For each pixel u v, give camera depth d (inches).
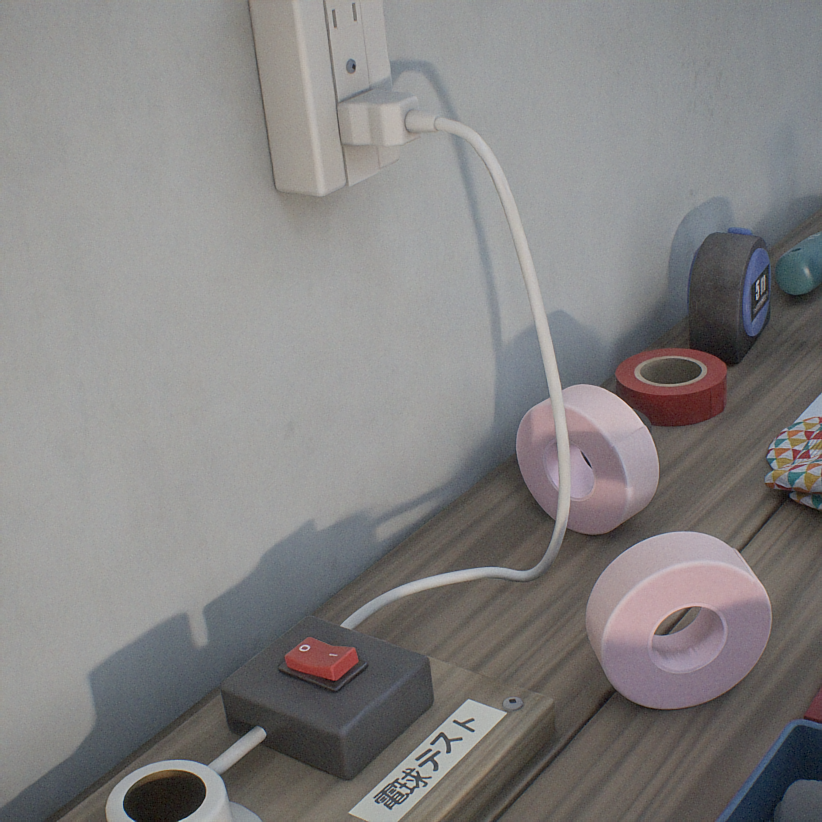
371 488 26.59
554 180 29.81
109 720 22.07
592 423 25.46
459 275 27.62
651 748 21.08
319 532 25.57
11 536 19.81
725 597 21.02
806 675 22.20
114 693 22.06
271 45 21.58
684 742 21.11
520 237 21.60
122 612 21.89
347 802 19.68
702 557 20.81
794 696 21.76
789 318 34.90
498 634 24.22
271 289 23.32
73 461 20.52
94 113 19.59
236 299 22.69
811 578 24.63
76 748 21.58
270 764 20.60
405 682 20.68
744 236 32.94
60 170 19.31
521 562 26.21
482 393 29.08
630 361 31.79
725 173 36.66
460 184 27.08
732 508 27.09
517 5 27.51
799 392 31.20
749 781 18.33
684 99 34.02
